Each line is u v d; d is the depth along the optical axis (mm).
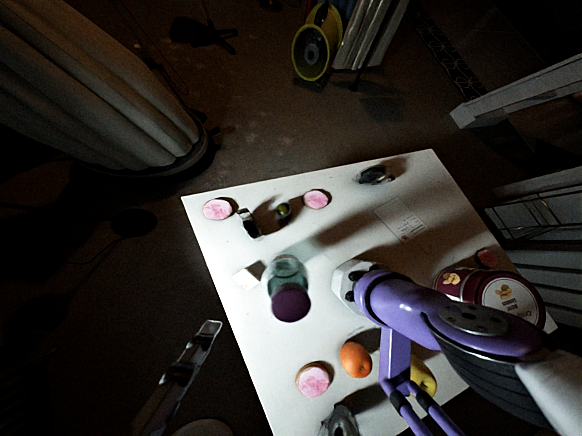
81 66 480
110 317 817
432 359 313
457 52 1943
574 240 1158
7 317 757
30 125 539
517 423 1001
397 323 180
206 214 303
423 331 160
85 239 882
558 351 91
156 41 1286
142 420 79
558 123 1913
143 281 876
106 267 866
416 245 369
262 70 1387
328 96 1434
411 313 164
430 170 433
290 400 261
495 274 293
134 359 791
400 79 1652
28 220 862
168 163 864
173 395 91
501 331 106
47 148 923
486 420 977
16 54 410
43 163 942
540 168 1644
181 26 1365
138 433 75
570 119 1978
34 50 428
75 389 734
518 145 1691
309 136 1292
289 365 273
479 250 390
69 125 553
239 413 804
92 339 785
